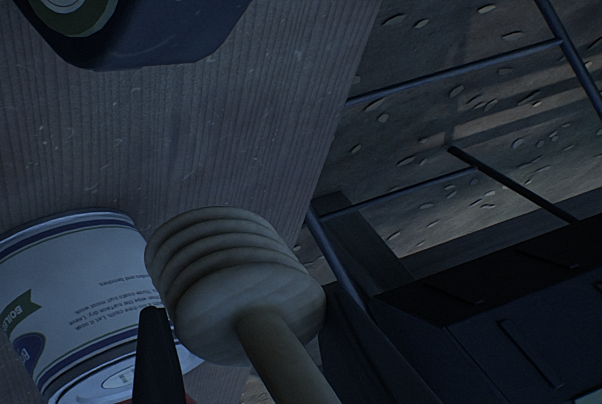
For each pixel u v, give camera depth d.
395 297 1.939
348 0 0.457
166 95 0.465
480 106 2.617
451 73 2.067
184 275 0.144
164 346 0.133
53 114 0.439
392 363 0.133
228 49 0.451
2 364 0.696
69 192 0.510
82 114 0.449
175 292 0.144
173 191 0.561
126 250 0.526
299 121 0.548
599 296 1.846
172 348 0.133
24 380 0.747
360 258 2.624
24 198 0.496
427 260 2.758
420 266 2.744
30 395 0.786
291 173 0.608
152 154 0.511
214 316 0.140
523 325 1.793
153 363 0.130
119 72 0.431
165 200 0.567
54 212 0.523
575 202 2.931
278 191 0.625
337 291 0.145
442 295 1.904
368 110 2.346
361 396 0.135
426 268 2.742
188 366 0.543
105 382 0.512
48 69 0.407
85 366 0.483
